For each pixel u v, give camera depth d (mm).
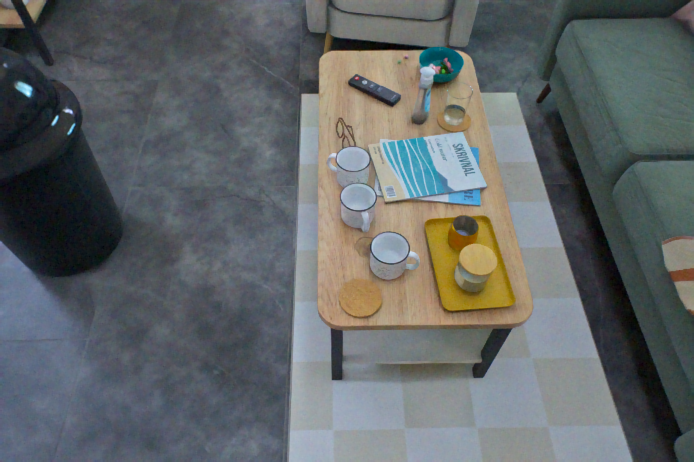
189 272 1782
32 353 1614
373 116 1611
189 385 1562
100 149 2100
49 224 1550
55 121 1415
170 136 2148
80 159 1530
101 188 1676
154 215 1918
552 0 2742
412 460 1445
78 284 1751
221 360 1607
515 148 2127
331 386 1559
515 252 1333
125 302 1715
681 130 1561
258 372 1586
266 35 2544
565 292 1751
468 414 1518
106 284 1752
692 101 1631
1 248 1828
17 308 1699
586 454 1462
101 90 2299
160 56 2440
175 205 1945
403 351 1486
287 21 2612
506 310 1239
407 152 1510
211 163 2067
